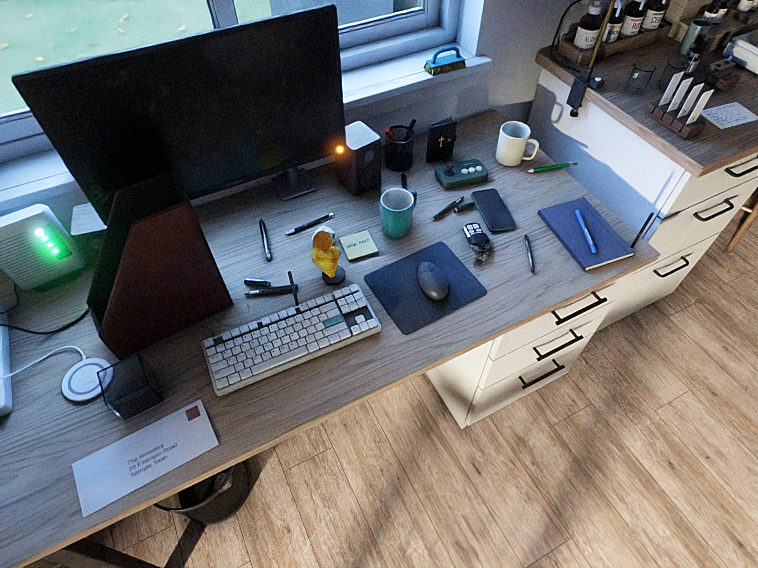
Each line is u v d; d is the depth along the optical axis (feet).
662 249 4.894
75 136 2.714
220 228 4.066
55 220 3.411
